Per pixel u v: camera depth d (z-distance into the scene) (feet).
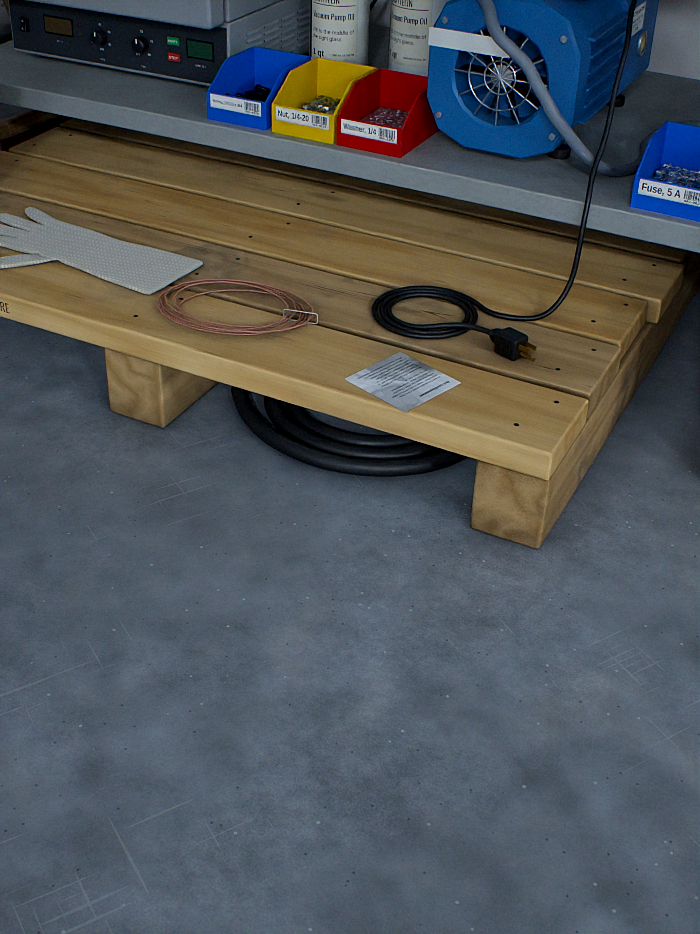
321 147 5.475
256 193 6.229
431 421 4.485
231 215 5.986
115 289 5.286
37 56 6.559
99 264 5.433
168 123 5.798
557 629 4.223
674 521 4.759
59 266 5.464
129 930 3.193
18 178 6.331
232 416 5.308
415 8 6.032
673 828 3.518
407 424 4.544
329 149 5.459
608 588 4.412
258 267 5.503
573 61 4.947
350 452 4.996
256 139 5.611
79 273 5.409
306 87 5.783
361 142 5.431
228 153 6.700
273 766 3.679
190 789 3.596
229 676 3.992
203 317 5.090
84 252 5.534
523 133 5.213
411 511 4.769
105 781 3.610
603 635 4.203
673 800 3.605
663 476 5.015
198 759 3.693
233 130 5.646
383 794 3.600
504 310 5.216
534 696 3.952
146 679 3.969
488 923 3.241
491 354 4.893
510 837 3.480
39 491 4.813
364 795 3.595
